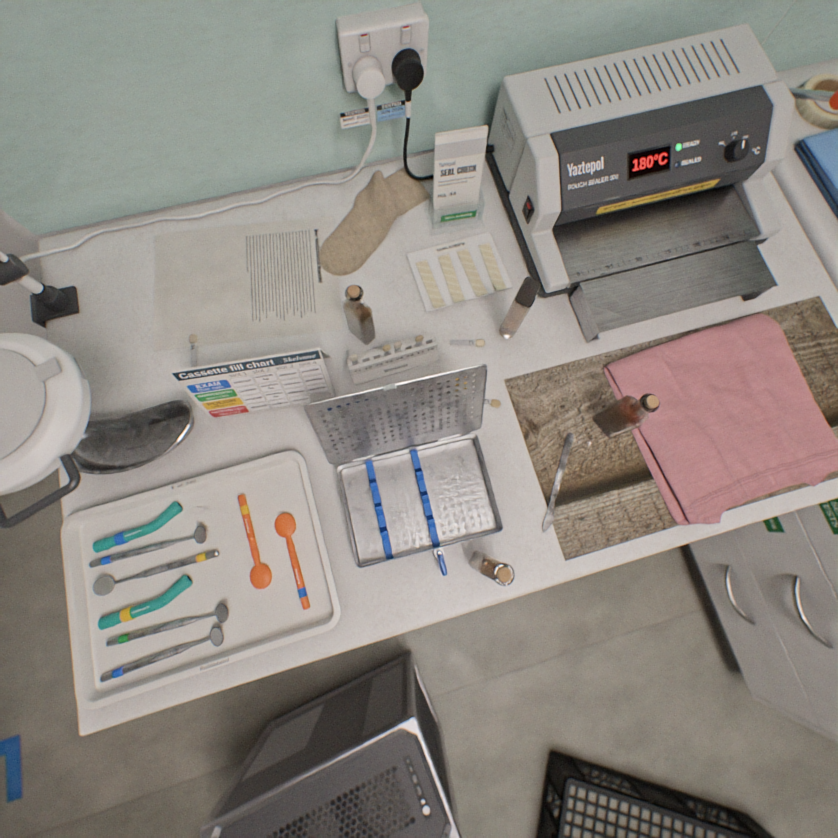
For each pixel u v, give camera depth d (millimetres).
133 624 590
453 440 647
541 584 616
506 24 611
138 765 1311
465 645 1404
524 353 697
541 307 717
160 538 616
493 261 729
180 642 586
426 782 907
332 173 782
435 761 999
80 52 510
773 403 665
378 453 617
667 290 676
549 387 684
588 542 630
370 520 631
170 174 688
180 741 1327
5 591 1415
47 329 691
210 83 577
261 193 758
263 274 720
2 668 1364
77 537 610
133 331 693
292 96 623
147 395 669
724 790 1328
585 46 677
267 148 691
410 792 902
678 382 682
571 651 1407
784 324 718
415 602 607
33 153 602
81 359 680
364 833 886
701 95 641
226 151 677
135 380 674
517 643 1409
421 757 915
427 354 688
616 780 1290
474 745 1339
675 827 1303
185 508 627
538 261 681
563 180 623
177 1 489
